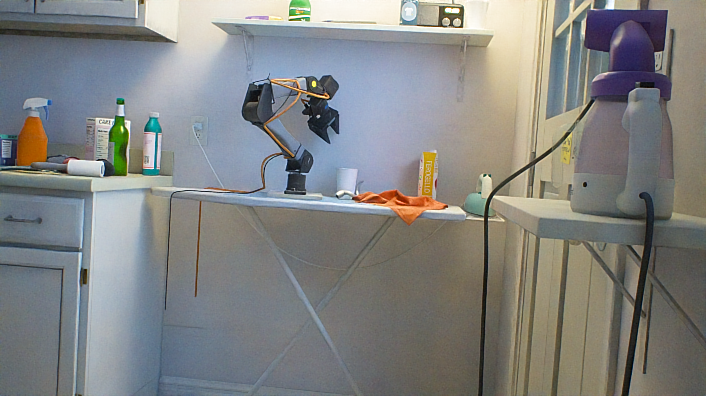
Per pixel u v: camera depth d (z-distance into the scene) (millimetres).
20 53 2661
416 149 2508
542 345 1683
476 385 2522
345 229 2550
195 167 2603
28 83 2663
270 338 2601
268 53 2552
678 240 569
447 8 2365
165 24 2457
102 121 2327
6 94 2675
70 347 2021
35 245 2040
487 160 2481
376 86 2513
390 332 2549
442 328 2527
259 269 2594
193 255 2620
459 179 2495
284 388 2599
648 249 564
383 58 2506
